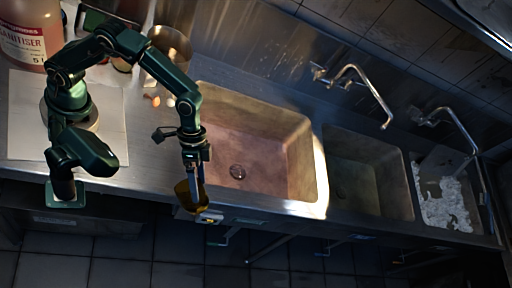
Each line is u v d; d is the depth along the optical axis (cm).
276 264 216.3
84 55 69.0
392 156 182.5
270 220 130.4
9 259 147.9
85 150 50.3
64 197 57.8
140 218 146.8
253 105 141.2
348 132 163.1
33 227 147.6
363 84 144.2
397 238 163.1
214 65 132.1
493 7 106.4
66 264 158.1
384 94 157.3
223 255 199.9
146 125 108.7
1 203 123.2
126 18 114.9
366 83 132.3
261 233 218.4
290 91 149.5
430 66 145.4
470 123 182.5
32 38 86.5
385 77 147.1
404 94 158.0
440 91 157.4
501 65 147.1
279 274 214.9
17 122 89.0
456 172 204.4
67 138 50.0
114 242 172.0
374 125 173.2
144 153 105.2
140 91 111.8
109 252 169.2
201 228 198.6
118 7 111.1
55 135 73.2
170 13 114.0
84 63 71.0
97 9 110.0
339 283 237.0
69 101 83.9
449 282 239.0
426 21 124.6
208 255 195.2
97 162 51.2
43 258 154.3
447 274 248.0
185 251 189.1
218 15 115.6
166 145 109.9
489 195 199.3
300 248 230.2
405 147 180.8
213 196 110.0
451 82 155.3
